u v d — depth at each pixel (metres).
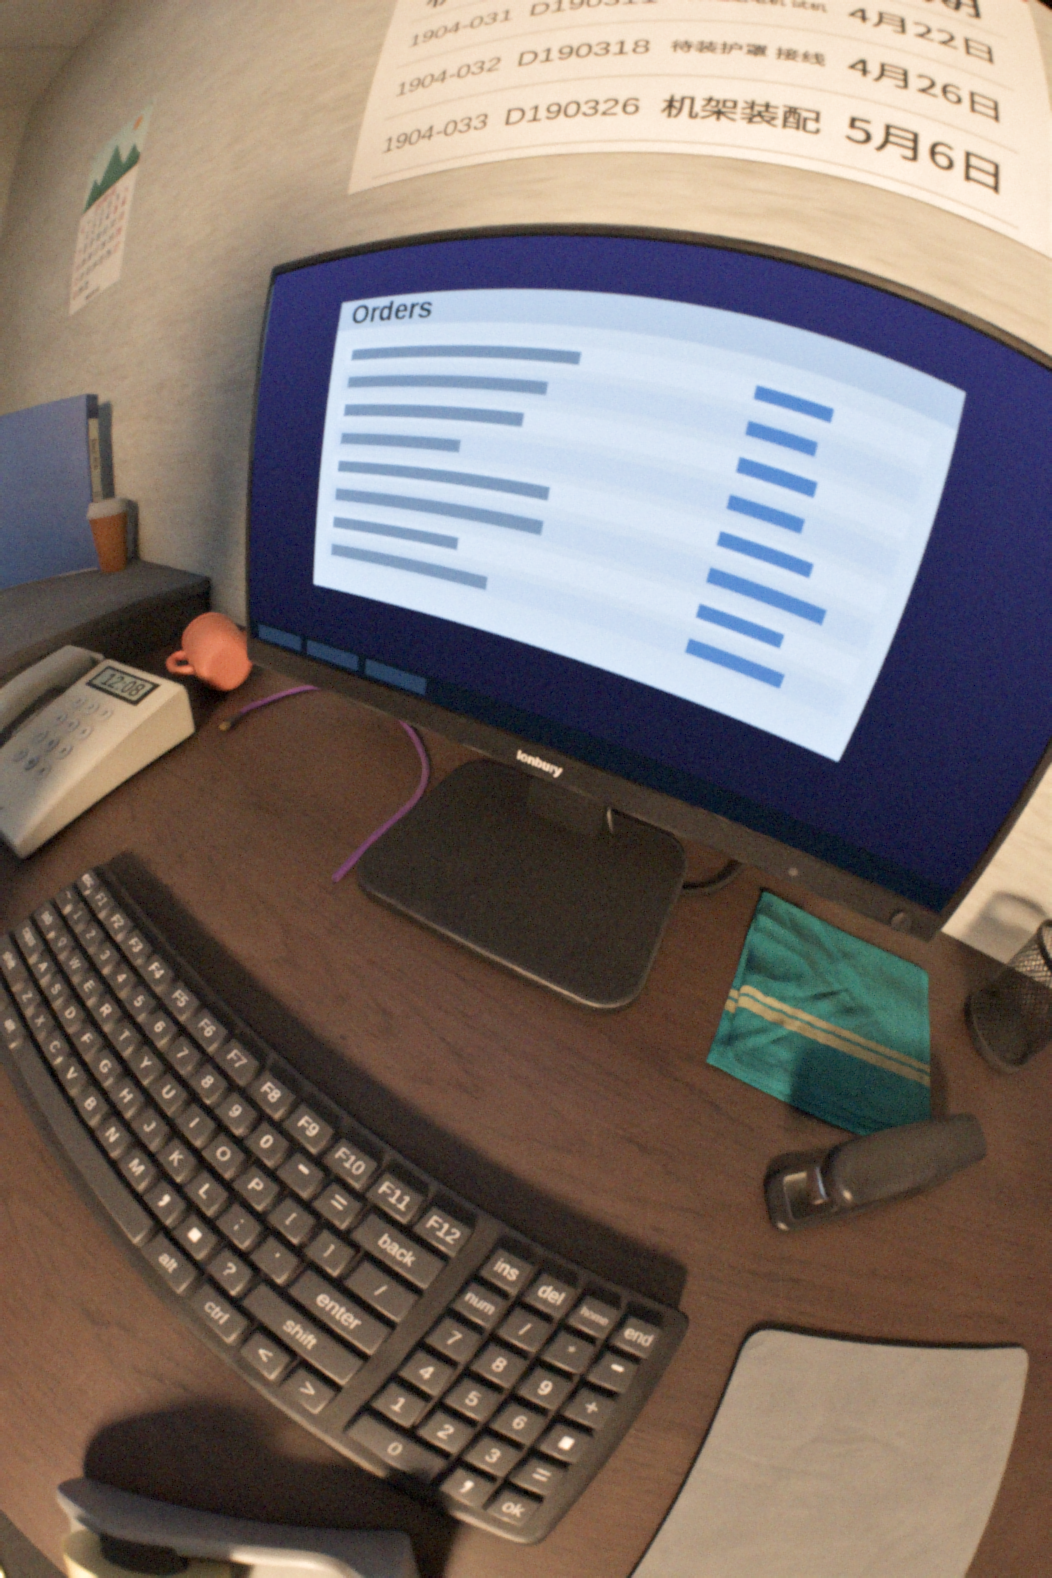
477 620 0.274
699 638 0.228
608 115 0.177
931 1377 0.110
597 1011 0.299
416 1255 0.169
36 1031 0.202
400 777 0.457
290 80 0.191
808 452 0.168
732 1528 0.067
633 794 0.281
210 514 0.614
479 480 0.236
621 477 0.208
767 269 0.132
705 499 0.197
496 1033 0.286
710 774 0.255
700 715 0.244
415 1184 0.198
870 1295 0.163
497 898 0.351
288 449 0.271
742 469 0.184
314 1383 0.118
